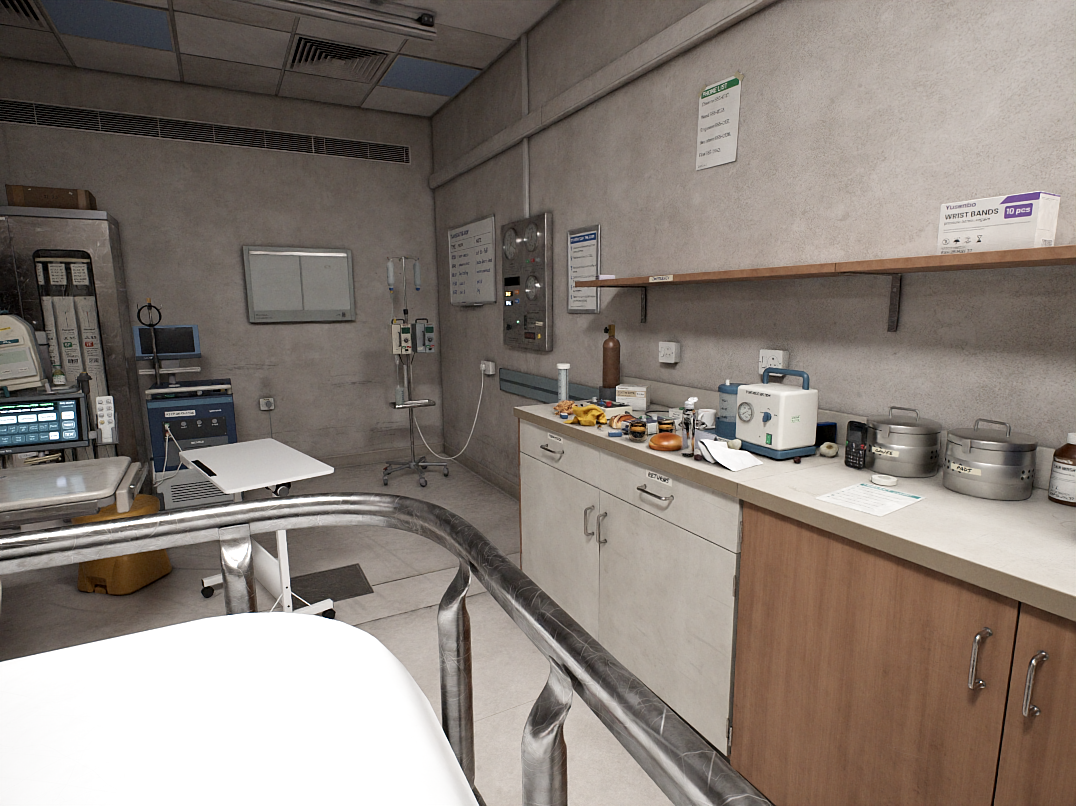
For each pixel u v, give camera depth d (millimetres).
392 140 4831
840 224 1825
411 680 396
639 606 1942
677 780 213
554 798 291
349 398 4964
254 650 345
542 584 2563
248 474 2342
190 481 3508
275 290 4506
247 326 4524
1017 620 994
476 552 398
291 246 4589
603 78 2738
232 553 485
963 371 1558
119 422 3805
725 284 2258
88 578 2830
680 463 1673
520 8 3128
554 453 2286
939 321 1599
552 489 2404
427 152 4978
